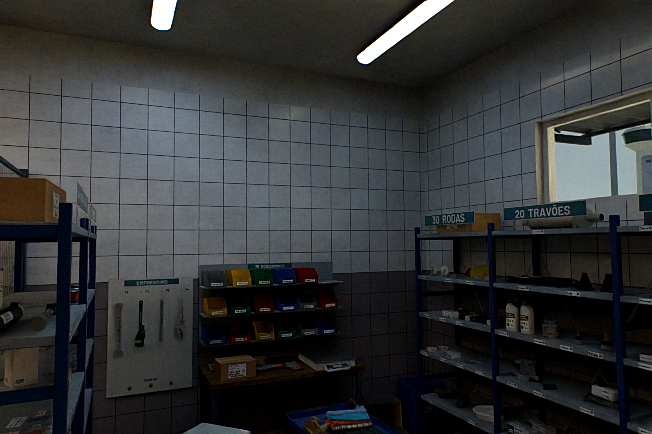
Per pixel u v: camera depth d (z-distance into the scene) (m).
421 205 4.793
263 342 4.061
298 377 3.537
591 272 3.118
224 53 3.949
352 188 4.488
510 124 3.775
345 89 4.516
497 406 3.252
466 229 3.550
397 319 4.606
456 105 4.383
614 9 3.008
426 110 4.811
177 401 3.758
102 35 3.608
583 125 5.493
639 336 2.834
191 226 3.874
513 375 3.282
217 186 3.976
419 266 4.132
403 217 4.699
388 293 4.582
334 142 4.438
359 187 4.519
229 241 3.991
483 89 4.061
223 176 4.001
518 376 3.175
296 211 4.248
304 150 4.312
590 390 2.952
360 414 2.742
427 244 4.763
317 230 4.320
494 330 3.279
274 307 4.003
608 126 5.587
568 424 3.256
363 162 4.551
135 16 3.312
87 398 2.888
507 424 3.214
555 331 2.925
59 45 3.566
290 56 4.021
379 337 4.516
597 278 3.079
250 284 3.785
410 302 4.677
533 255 3.491
